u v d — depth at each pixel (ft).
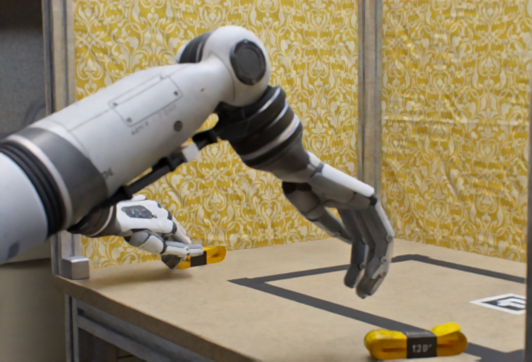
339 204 2.823
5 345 5.265
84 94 4.354
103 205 2.293
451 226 4.873
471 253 4.754
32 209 2.096
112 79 4.425
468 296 3.819
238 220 4.894
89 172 2.203
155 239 4.044
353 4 5.185
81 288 4.097
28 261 5.295
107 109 2.285
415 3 4.967
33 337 5.353
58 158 2.159
